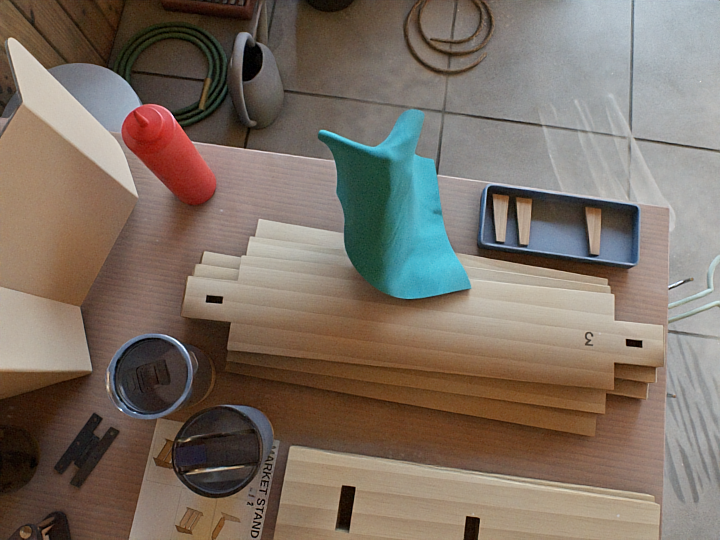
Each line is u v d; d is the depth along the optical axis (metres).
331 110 1.631
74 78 1.225
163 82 1.644
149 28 1.666
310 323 0.589
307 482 0.568
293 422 0.610
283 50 1.673
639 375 0.597
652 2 1.731
